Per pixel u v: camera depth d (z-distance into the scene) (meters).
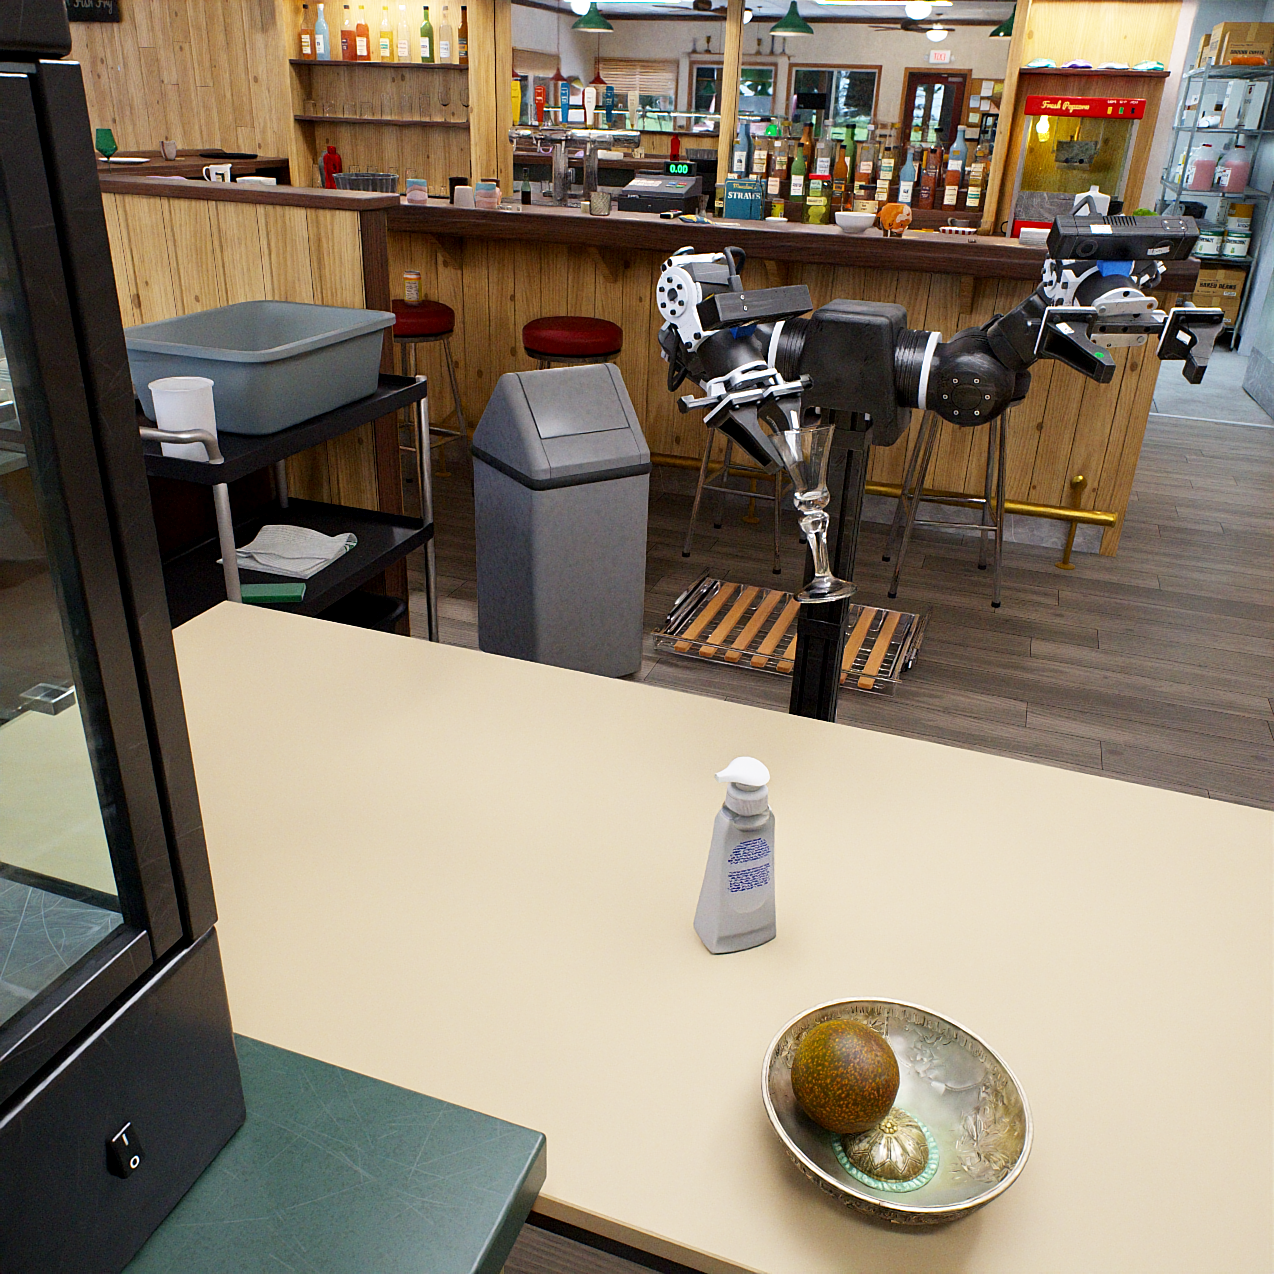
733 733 1.304
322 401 2.321
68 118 0.422
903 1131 0.777
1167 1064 0.868
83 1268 0.545
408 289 4.092
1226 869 1.099
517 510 2.841
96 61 7.456
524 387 2.773
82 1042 0.523
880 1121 0.754
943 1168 0.773
